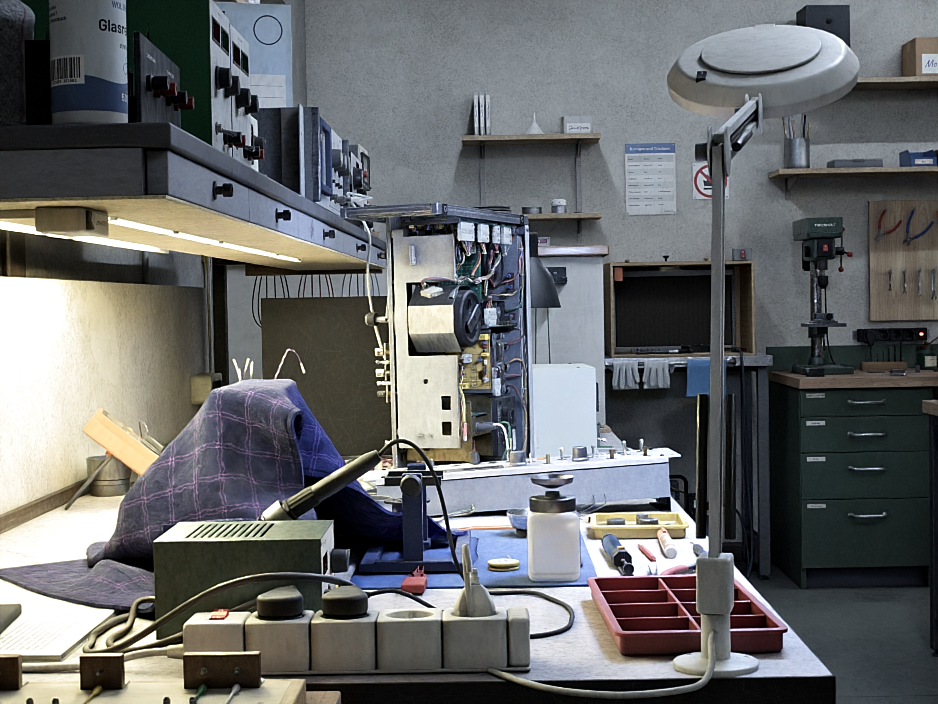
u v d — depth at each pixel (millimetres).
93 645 1356
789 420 5941
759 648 1291
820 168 6113
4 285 2149
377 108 6386
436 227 2375
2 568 1767
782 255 6376
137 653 1269
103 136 1208
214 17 1583
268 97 2485
